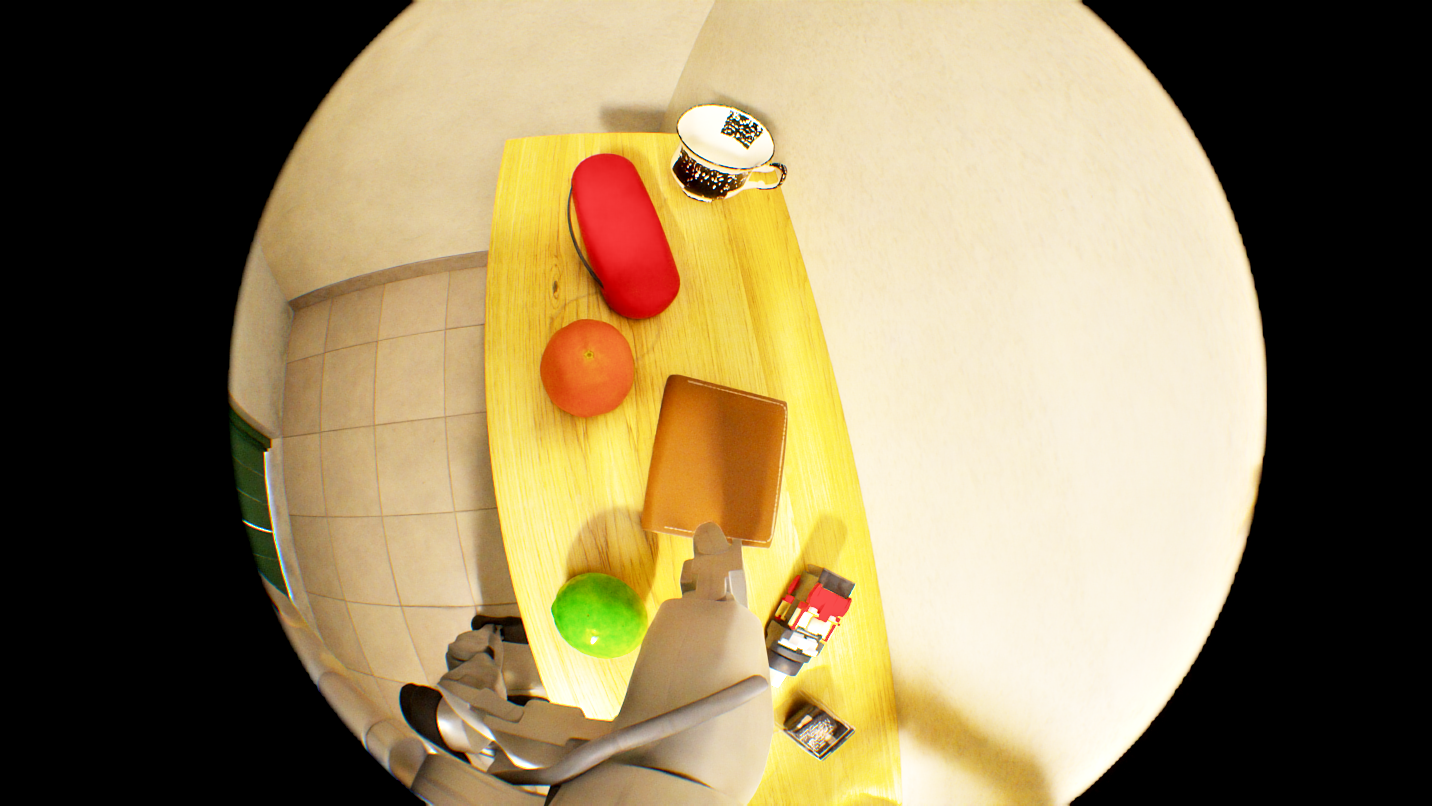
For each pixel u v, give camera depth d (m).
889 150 0.290
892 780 0.302
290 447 0.732
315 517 0.737
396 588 0.822
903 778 0.306
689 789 0.076
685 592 0.181
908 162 0.275
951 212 0.252
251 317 0.430
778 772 0.276
